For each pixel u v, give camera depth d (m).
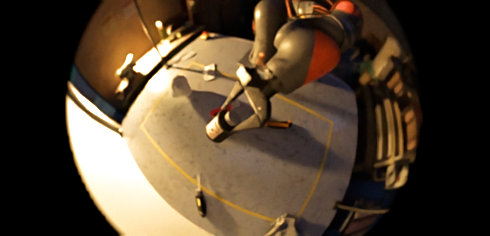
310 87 0.657
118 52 0.609
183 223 0.251
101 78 0.477
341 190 0.333
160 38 1.136
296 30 0.186
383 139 0.405
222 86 0.659
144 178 0.365
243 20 1.988
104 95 0.593
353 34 0.175
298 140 0.502
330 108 0.582
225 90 0.645
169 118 0.561
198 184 0.393
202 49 0.866
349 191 0.794
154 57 0.954
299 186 0.392
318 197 0.346
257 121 0.281
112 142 0.314
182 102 0.611
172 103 0.608
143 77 0.812
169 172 0.418
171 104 0.605
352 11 0.142
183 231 0.196
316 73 0.203
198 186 0.388
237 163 0.460
